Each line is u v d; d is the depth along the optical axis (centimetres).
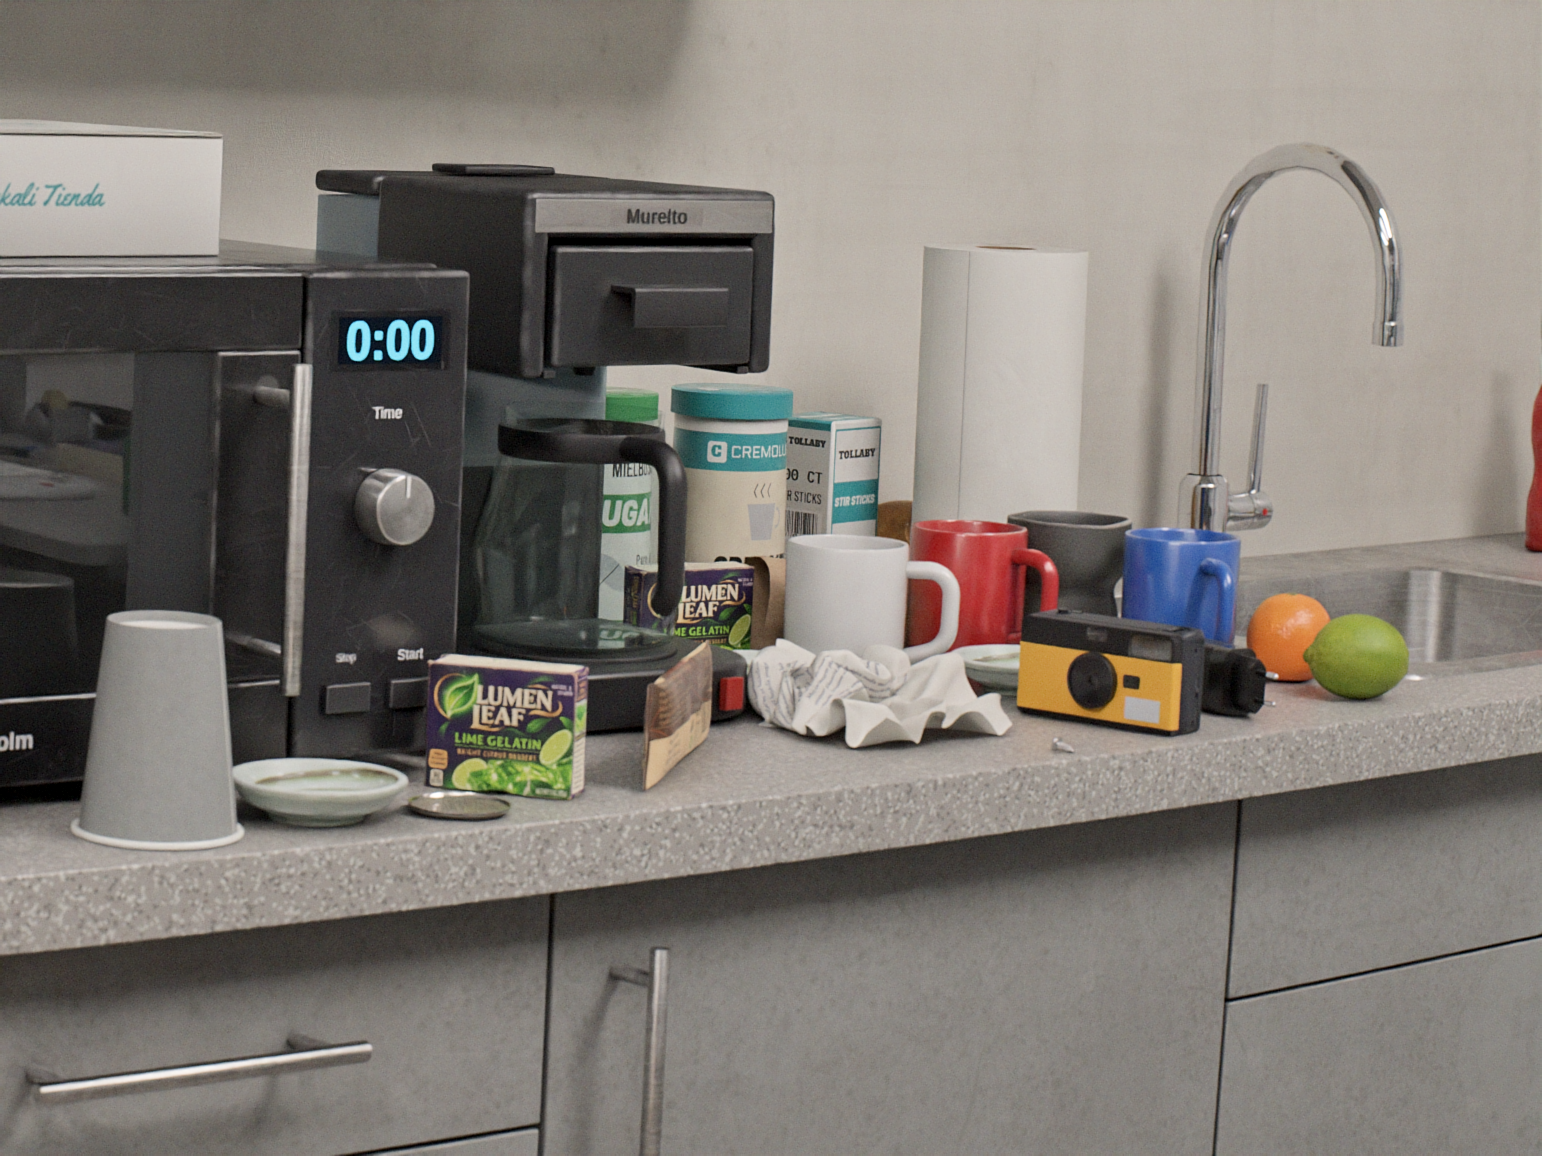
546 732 213.9
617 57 288.2
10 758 204.7
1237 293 326.8
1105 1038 238.3
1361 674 251.3
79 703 207.0
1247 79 326.8
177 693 197.9
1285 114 329.6
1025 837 233.6
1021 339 278.6
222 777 199.3
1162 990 241.1
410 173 251.6
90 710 207.4
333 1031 205.1
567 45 285.6
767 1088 222.5
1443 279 342.4
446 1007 209.2
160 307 209.3
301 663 209.9
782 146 297.5
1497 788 259.6
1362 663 251.2
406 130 277.7
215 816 198.5
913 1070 229.0
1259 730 241.1
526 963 212.2
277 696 214.2
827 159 300.1
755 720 241.6
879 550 252.9
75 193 216.6
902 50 304.2
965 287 279.8
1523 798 261.3
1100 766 231.4
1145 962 240.1
